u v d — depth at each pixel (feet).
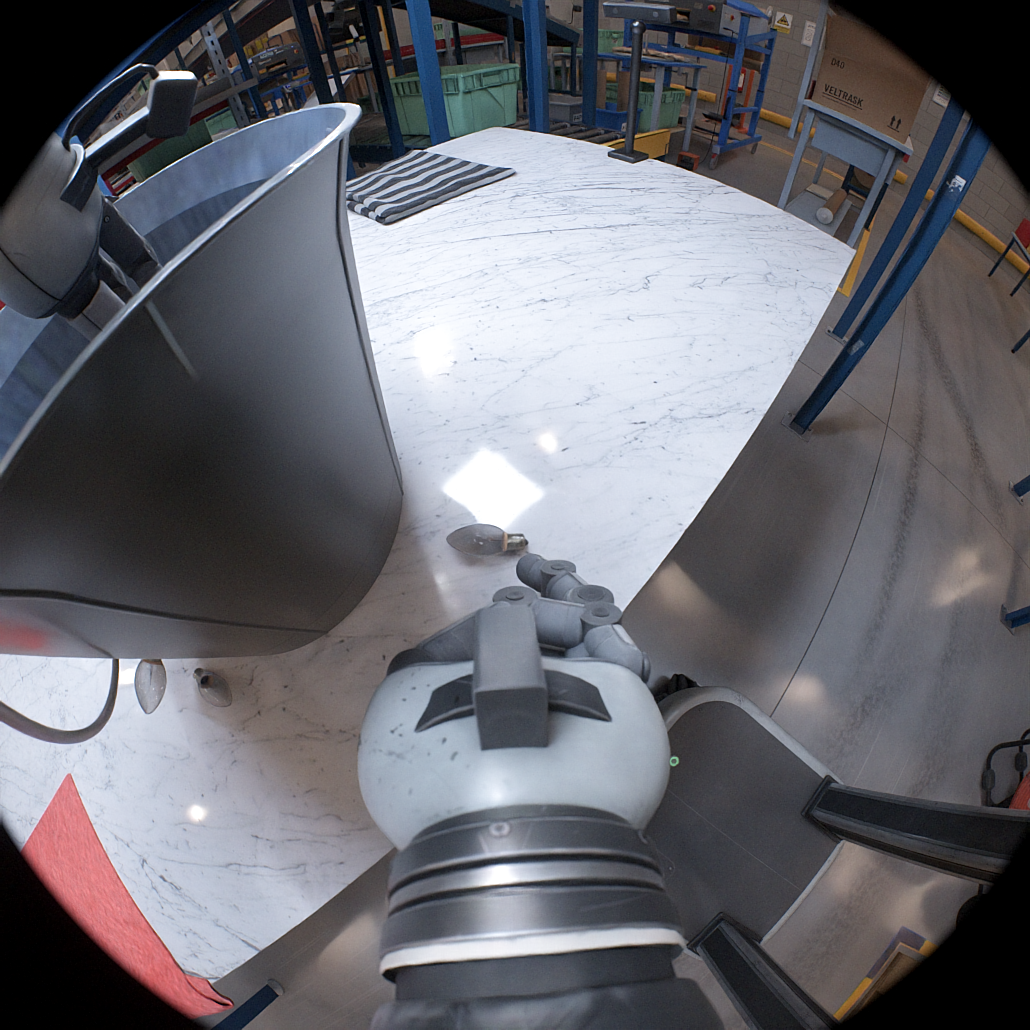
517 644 0.282
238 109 3.157
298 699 0.778
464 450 1.020
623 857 0.185
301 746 0.733
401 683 0.342
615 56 5.032
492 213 1.588
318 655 0.820
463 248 1.451
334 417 0.487
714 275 1.317
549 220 1.528
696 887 1.736
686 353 1.131
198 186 0.546
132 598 0.293
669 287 1.279
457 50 7.119
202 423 0.274
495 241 1.461
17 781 0.582
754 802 1.937
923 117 5.727
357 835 0.651
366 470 0.649
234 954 0.478
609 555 0.884
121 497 0.225
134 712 0.748
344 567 0.693
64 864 0.484
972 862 0.594
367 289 1.374
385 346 1.213
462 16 6.048
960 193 1.231
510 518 0.934
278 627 0.616
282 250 0.268
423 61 2.117
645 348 1.144
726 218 1.552
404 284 1.363
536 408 1.063
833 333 4.762
